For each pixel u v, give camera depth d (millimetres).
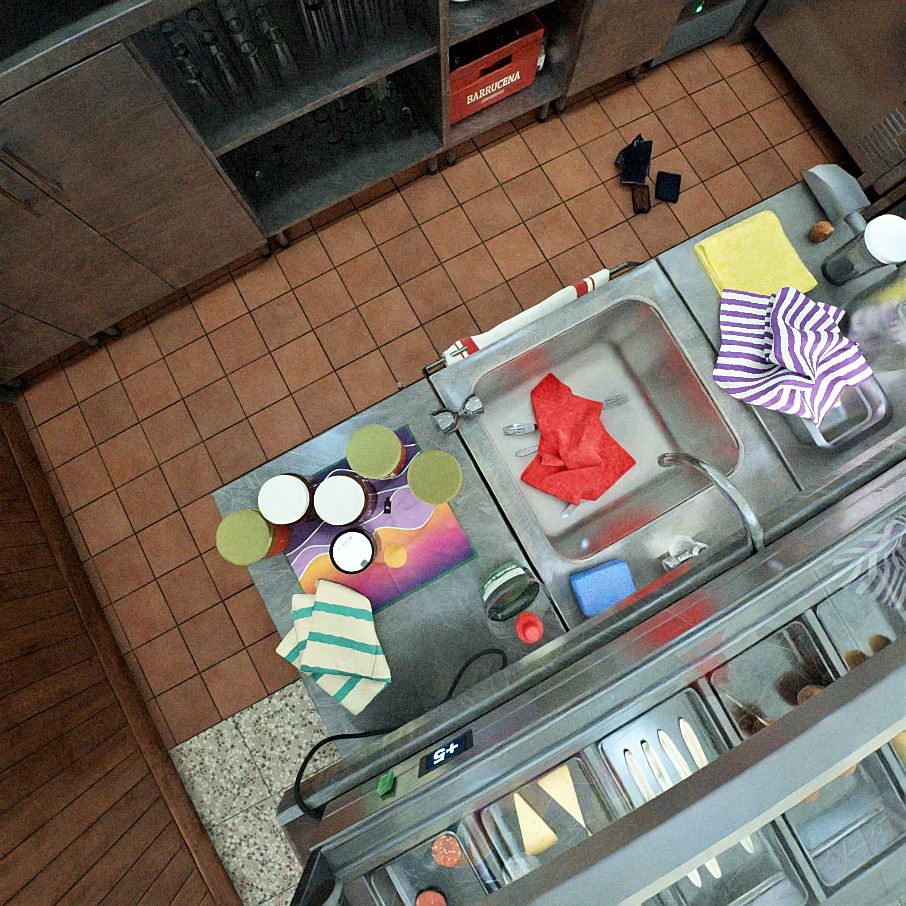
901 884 402
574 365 936
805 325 709
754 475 715
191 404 1592
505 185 1695
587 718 412
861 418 689
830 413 720
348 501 597
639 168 1623
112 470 1564
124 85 877
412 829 396
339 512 596
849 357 666
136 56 856
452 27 1202
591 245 1670
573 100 1740
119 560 1528
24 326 1296
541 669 489
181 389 1598
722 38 1781
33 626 1257
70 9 767
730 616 418
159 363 1609
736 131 1730
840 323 719
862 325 673
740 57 1771
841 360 674
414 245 1665
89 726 1260
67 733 1191
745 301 729
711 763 272
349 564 610
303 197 1522
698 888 428
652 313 766
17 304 1214
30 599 1290
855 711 258
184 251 1365
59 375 1603
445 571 690
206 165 1140
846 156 1722
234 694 1480
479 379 741
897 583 452
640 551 701
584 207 1686
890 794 418
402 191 1690
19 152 883
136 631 1501
